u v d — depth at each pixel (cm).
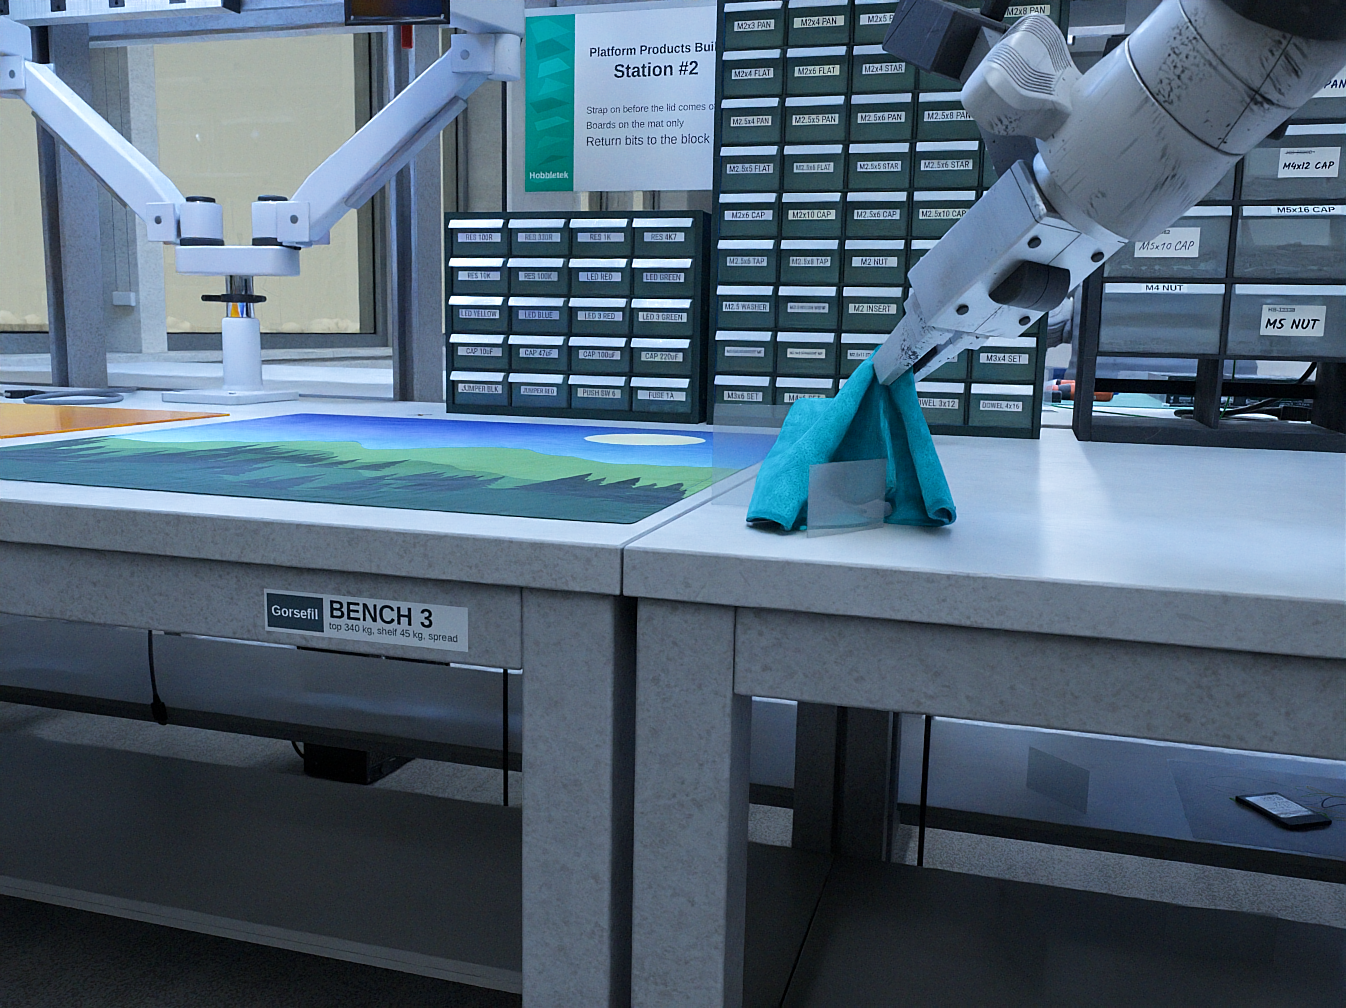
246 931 126.7
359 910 129.2
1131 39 48.3
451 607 61.9
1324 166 110.9
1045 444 116.5
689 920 60.5
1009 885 138.3
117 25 172.8
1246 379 183.8
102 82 312.1
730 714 58.3
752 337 127.8
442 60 141.3
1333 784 171.9
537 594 60.3
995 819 158.6
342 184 146.2
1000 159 56.5
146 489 72.9
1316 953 124.4
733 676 58.2
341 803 157.8
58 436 104.3
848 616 55.9
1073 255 55.1
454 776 242.9
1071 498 78.1
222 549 64.7
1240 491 83.5
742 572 56.3
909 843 215.6
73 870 137.2
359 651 64.0
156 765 169.8
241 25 167.0
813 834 146.5
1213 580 52.5
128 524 66.3
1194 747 269.3
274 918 127.1
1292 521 70.1
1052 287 55.5
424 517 65.0
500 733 186.1
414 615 62.6
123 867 138.2
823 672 56.6
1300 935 128.1
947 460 99.9
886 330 124.8
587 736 60.6
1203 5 45.0
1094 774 173.9
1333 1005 114.7
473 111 519.5
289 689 206.0
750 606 56.5
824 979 117.4
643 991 61.8
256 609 65.5
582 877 61.9
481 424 125.0
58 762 170.2
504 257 135.9
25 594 70.0
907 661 55.4
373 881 136.0
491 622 61.4
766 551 57.1
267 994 163.0
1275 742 51.2
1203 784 170.8
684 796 59.5
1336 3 42.4
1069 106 50.0
